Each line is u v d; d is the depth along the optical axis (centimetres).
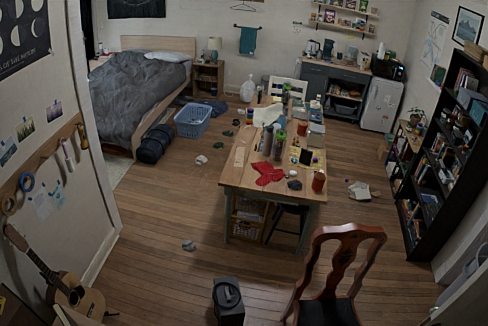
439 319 96.0
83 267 195.2
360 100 409.4
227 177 208.9
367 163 360.6
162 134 343.9
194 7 420.6
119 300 196.1
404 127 306.3
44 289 146.7
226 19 424.7
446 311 91.5
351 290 163.5
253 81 478.3
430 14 297.7
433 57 295.3
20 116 119.5
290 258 243.3
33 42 115.4
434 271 226.0
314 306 158.0
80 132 168.7
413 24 358.4
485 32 180.0
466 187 181.6
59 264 164.6
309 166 224.9
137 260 228.5
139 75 382.1
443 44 267.5
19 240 119.0
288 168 221.6
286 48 435.1
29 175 127.1
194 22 435.6
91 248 206.3
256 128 263.7
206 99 467.9
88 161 191.9
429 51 306.6
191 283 217.4
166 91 374.5
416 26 347.3
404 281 221.9
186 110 398.2
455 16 233.4
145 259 230.5
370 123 416.7
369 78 384.5
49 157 148.9
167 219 268.4
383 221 281.2
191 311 197.6
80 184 185.4
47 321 146.1
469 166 171.2
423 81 325.4
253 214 275.5
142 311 192.0
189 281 218.7
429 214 222.3
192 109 438.7
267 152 228.5
